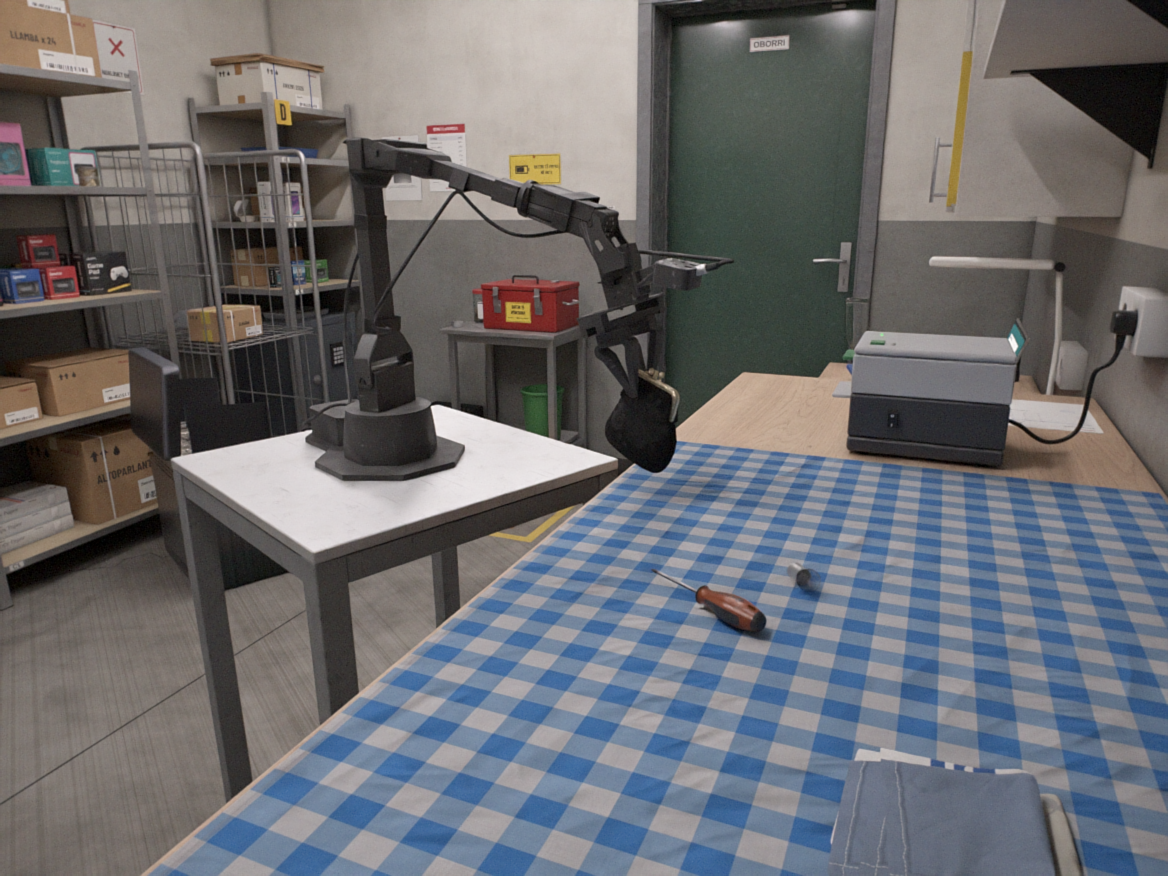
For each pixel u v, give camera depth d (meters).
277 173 3.533
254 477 1.128
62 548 2.809
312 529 0.945
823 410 1.484
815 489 1.072
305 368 3.869
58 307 2.709
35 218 3.064
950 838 0.465
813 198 3.411
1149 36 1.080
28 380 2.770
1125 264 1.441
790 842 0.480
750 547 0.893
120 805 1.774
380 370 1.138
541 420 3.629
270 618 2.582
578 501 1.162
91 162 2.908
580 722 0.593
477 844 0.480
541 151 3.610
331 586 0.908
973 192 1.598
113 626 2.536
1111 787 0.522
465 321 3.994
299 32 3.939
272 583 2.821
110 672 2.285
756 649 0.689
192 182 3.645
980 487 1.075
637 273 0.962
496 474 1.134
